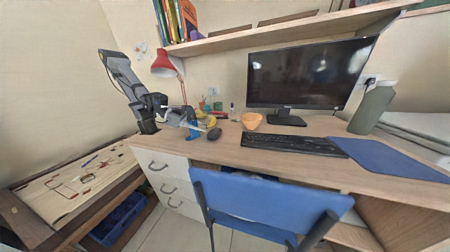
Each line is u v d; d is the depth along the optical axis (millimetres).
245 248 632
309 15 415
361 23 439
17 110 593
